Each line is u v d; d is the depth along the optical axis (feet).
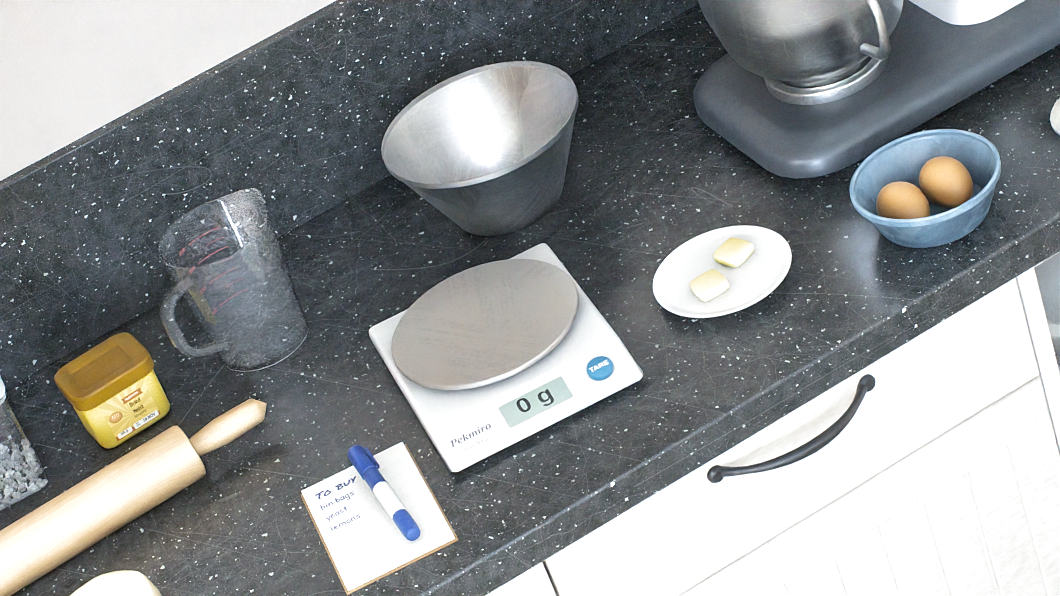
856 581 7.727
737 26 7.714
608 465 7.103
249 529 7.379
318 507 7.321
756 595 7.567
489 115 8.404
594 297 7.744
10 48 7.906
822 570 7.643
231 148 8.340
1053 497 7.951
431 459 7.371
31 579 7.441
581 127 8.520
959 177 7.429
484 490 7.186
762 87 8.114
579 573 7.223
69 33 7.971
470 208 8.006
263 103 8.321
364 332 7.977
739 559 7.492
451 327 7.650
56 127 8.088
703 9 7.847
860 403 7.331
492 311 7.649
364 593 6.999
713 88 8.205
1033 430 7.784
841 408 7.394
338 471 7.463
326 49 8.337
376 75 8.462
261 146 8.386
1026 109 7.812
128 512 7.498
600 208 8.109
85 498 7.459
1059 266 8.699
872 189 7.592
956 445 7.666
